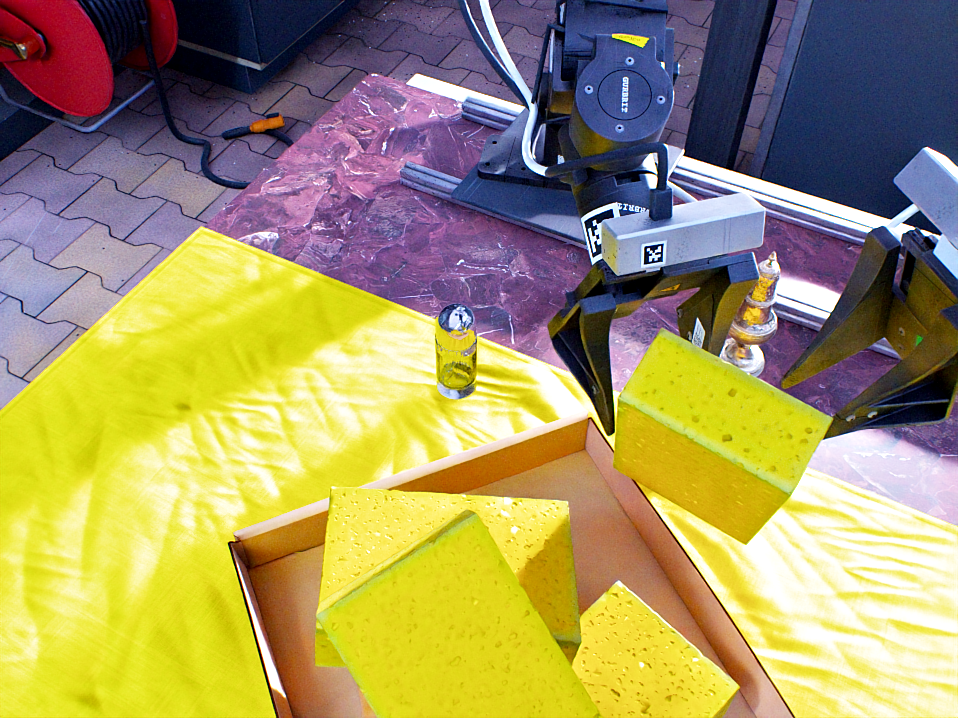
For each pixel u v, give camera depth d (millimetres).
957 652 725
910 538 790
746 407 548
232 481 821
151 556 773
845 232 1025
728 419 547
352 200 1067
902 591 758
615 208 613
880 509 808
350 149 1128
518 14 2901
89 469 828
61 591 753
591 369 643
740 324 861
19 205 2305
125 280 2140
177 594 752
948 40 1647
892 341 646
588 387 663
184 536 786
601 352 613
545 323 946
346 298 966
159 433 854
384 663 549
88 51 2060
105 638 727
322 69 2698
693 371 559
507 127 1145
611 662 661
